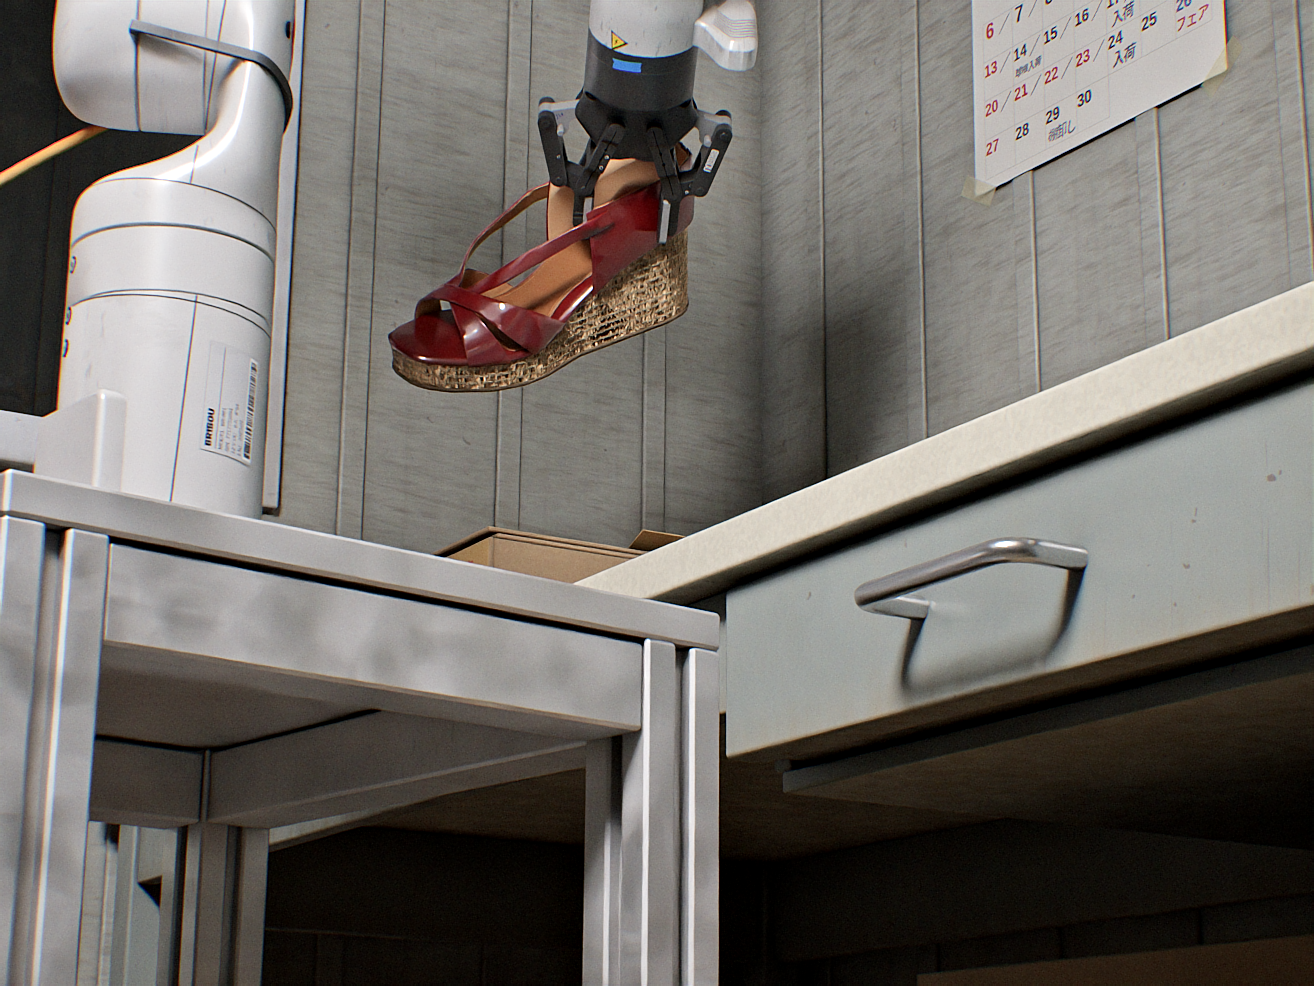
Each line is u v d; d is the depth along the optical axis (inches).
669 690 39.17
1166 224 73.93
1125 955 42.70
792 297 91.49
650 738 38.71
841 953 79.96
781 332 91.78
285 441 81.69
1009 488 38.85
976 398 80.77
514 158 88.89
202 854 48.77
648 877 38.10
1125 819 48.07
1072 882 70.43
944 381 82.45
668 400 90.08
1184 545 35.16
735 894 83.10
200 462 41.36
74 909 31.85
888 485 40.94
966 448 39.24
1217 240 71.88
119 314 41.86
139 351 41.60
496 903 78.41
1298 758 41.27
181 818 48.72
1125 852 68.70
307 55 85.62
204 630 34.04
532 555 67.16
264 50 43.49
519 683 37.37
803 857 82.24
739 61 63.69
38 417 76.22
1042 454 37.75
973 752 41.06
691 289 91.81
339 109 85.77
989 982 45.59
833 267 89.39
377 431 83.56
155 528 33.79
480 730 42.29
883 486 41.06
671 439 89.74
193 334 41.86
